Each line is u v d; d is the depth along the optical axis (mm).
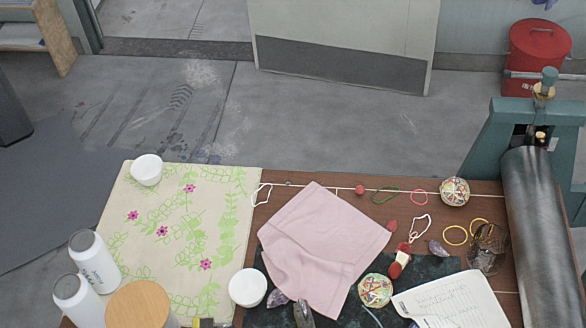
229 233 1312
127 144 2605
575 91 2848
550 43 2525
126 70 2965
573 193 1469
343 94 2836
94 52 3052
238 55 3047
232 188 1403
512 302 1191
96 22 3084
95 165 2496
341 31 2649
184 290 1211
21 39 2809
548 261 1121
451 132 2656
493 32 2775
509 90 2726
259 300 1141
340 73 2833
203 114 2740
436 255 1266
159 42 3127
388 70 2747
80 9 2852
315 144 2607
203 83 2893
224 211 1355
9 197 2369
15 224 2275
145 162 1413
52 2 2775
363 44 2673
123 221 1333
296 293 1198
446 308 1182
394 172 2492
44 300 2061
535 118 1272
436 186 1407
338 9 2566
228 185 1409
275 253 1257
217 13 3312
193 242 1295
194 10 3335
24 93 2844
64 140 2599
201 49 3083
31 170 2473
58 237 2235
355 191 1386
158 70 2964
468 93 2839
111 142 2613
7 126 2501
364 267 1248
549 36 2558
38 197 2371
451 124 2692
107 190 2400
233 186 1407
